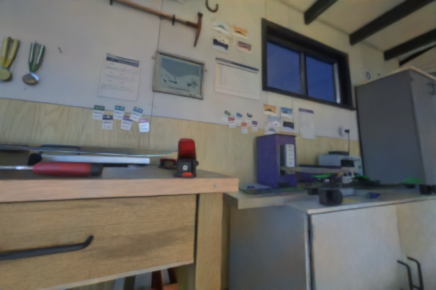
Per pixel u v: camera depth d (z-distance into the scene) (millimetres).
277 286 712
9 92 837
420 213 913
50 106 891
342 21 1918
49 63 914
